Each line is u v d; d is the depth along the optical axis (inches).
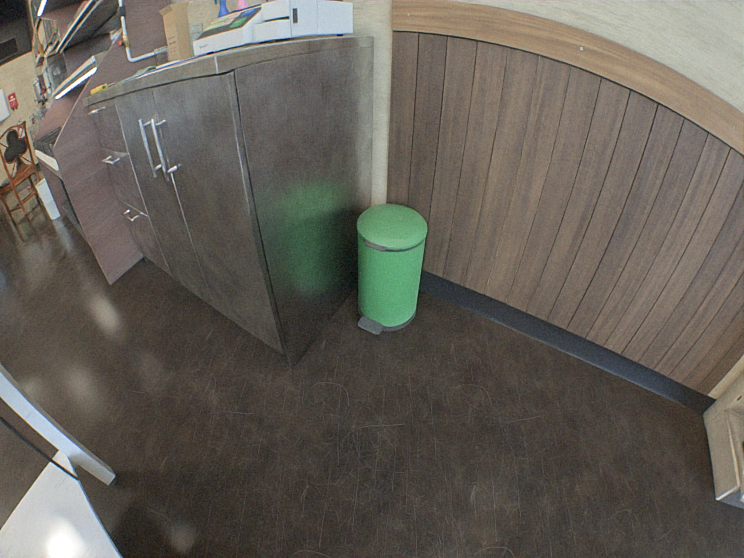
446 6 26.72
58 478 18.81
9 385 14.48
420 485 31.43
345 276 48.60
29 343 40.31
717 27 11.37
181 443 33.07
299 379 41.03
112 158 39.02
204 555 24.29
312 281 39.93
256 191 25.96
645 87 19.90
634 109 22.10
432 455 33.90
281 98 24.46
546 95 27.27
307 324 42.06
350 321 48.40
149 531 24.66
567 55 23.26
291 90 25.15
